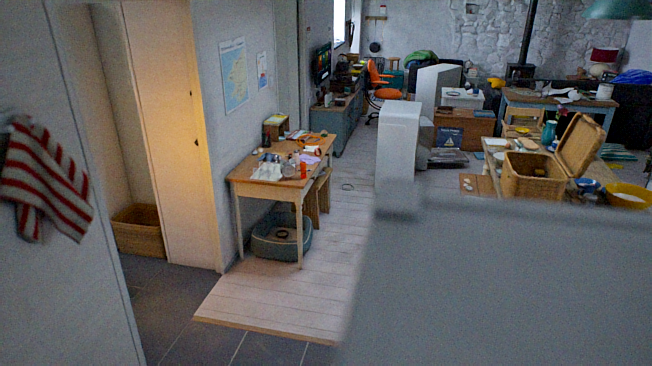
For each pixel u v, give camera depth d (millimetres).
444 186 4533
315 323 2718
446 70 6459
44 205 1461
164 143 2833
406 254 466
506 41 7789
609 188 2584
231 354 2491
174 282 3083
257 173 3034
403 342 353
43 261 1575
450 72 6604
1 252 1408
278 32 4600
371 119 6384
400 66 8498
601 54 7199
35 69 1462
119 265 1996
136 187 3520
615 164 5045
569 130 2674
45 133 1410
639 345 351
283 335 2625
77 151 1679
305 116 4980
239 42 3007
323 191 3909
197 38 2464
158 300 2910
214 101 2744
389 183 602
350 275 3161
